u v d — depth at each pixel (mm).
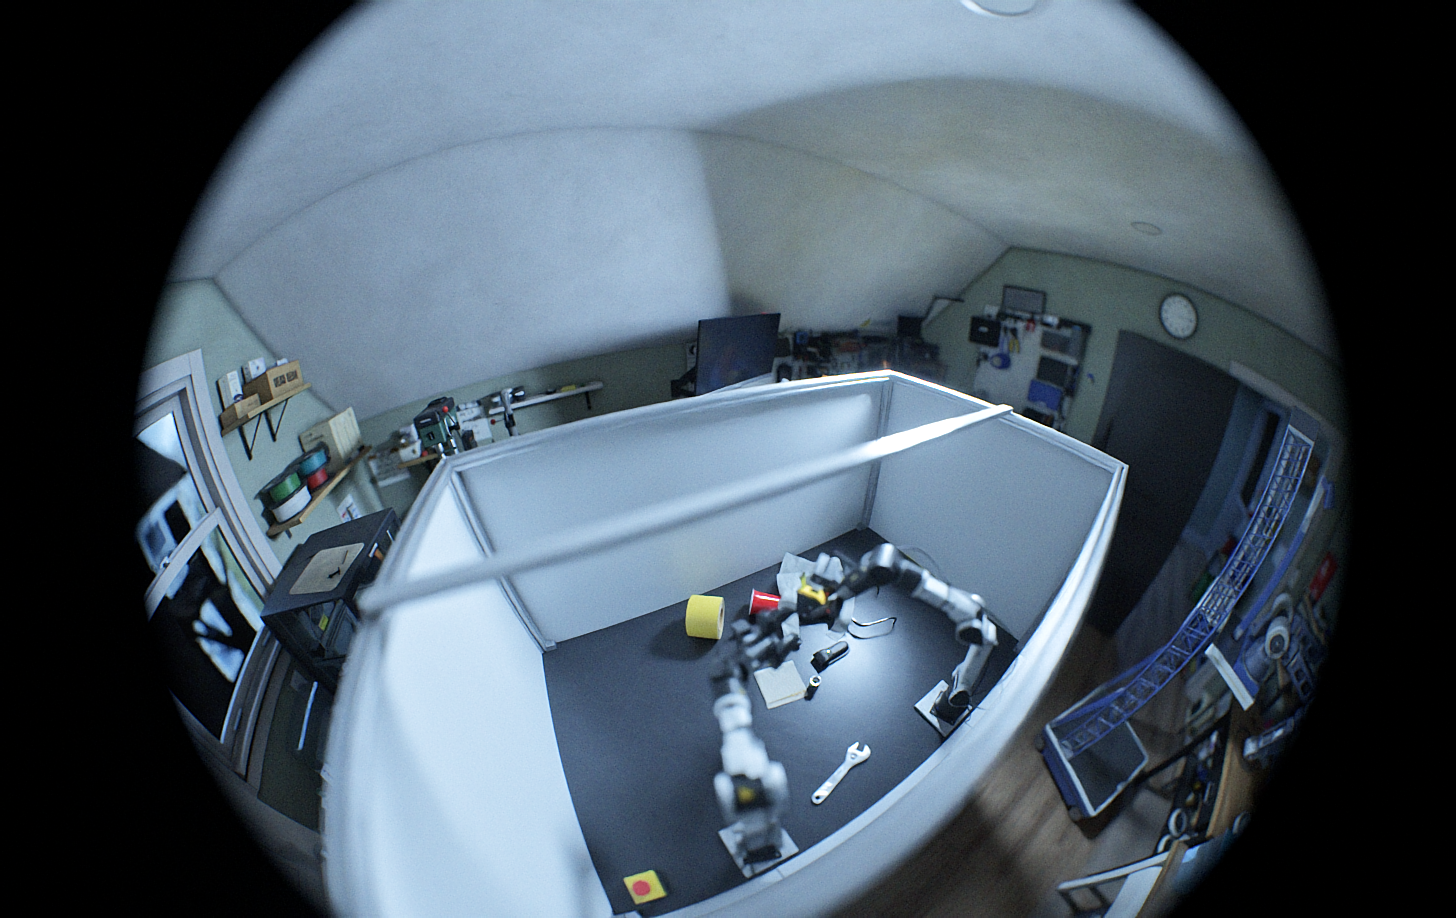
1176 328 852
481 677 501
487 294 1020
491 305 1078
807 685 916
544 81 352
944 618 1081
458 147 467
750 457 1098
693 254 1301
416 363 1092
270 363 458
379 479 1284
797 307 1933
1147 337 1067
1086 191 562
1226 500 1491
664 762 706
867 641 1039
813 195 1146
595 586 1012
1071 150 397
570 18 190
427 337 1016
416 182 475
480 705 444
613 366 1771
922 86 406
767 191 1080
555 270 1089
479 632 582
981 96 364
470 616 568
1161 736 694
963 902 519
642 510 986
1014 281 1803
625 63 367
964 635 601
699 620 1014
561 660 963
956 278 2022
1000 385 2176
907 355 2294
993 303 2024
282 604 354
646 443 906
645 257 1223
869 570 670
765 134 792
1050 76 189
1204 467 834
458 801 231
